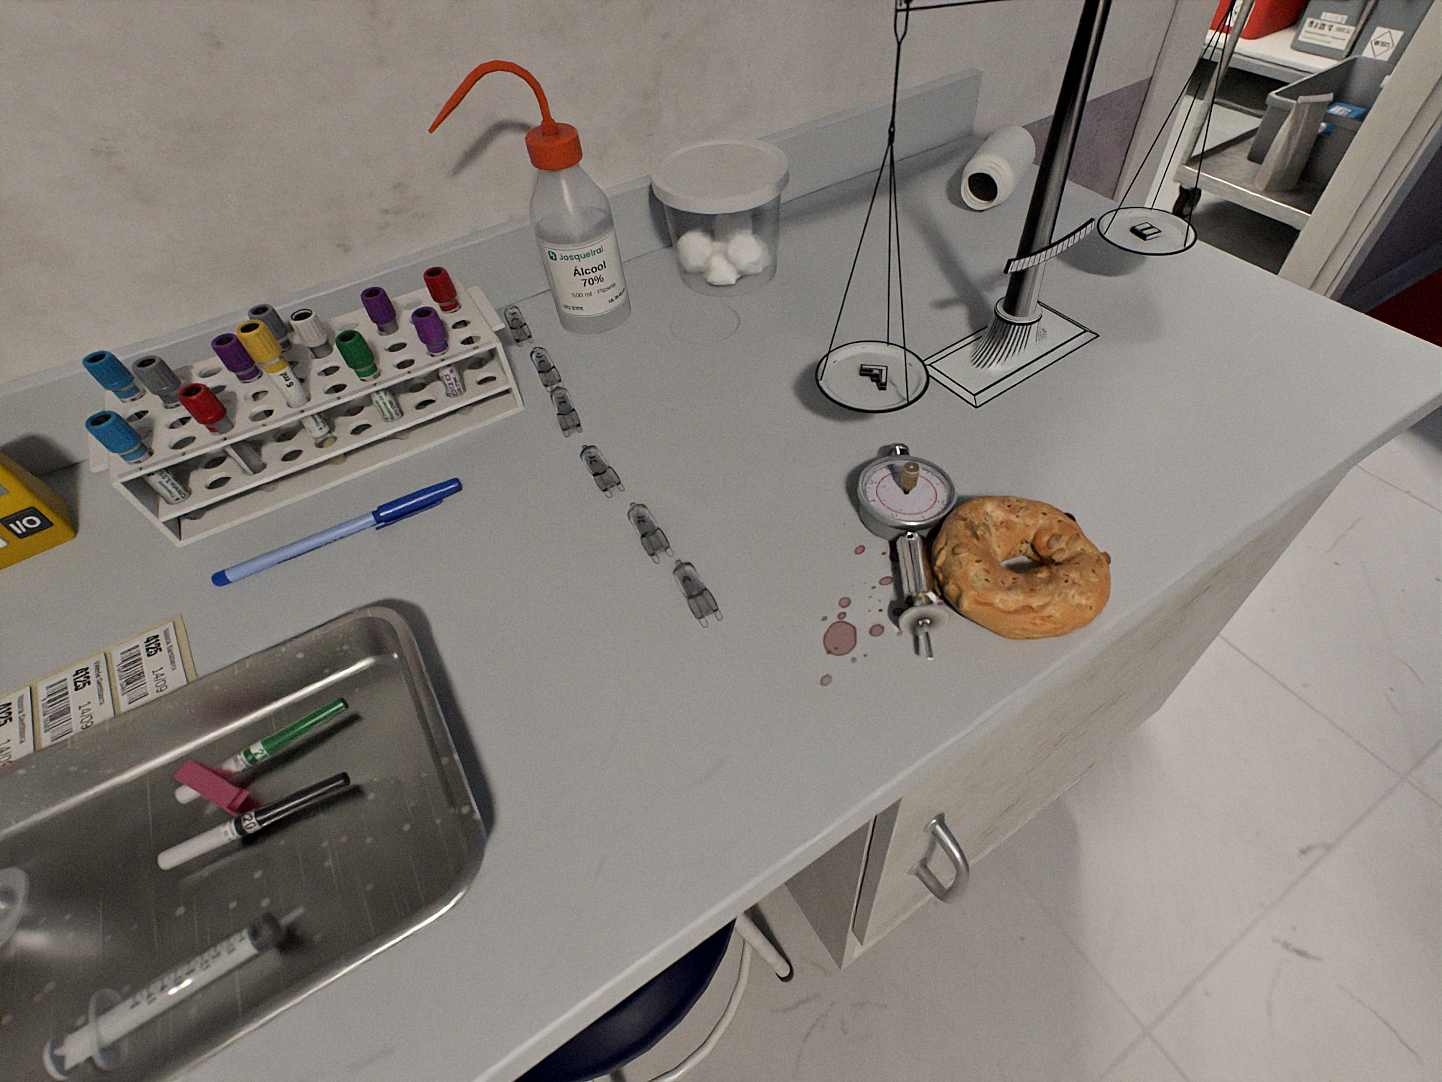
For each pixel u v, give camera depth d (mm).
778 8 597
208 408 424
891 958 1048
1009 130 674
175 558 456
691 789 349
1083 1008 1000
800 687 380
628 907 317
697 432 505
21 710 392
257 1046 293
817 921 946
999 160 644
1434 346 526
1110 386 516
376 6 460
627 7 536
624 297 574
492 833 340
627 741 366
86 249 458
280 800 342
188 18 421
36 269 452
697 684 384
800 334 570
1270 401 499
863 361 477
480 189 558
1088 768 1107
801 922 1083
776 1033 998
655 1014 600
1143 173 1000
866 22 648
